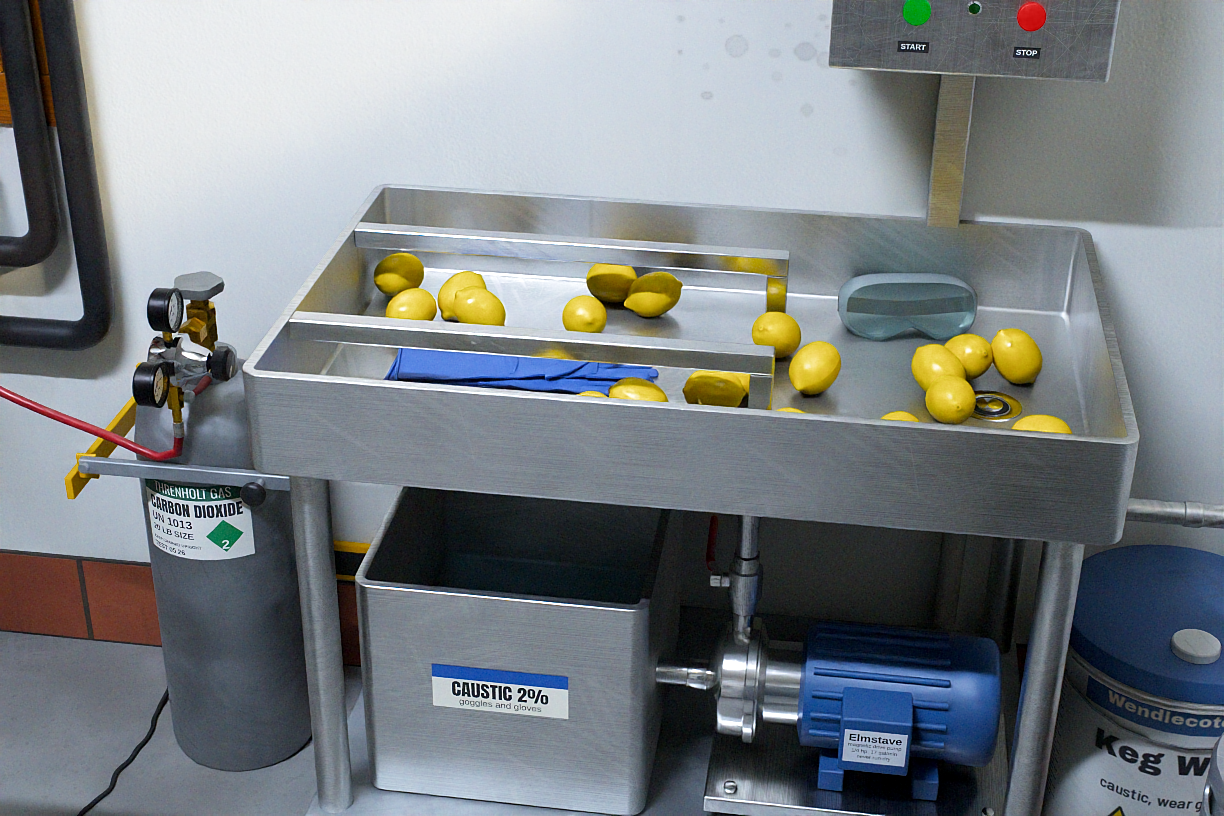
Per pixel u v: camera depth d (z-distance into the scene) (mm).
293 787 2410
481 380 2019
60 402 2510
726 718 2063
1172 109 2078
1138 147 2106
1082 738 2176
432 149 2242
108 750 2475
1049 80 2084
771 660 2072
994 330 2164
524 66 2172
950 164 2112
